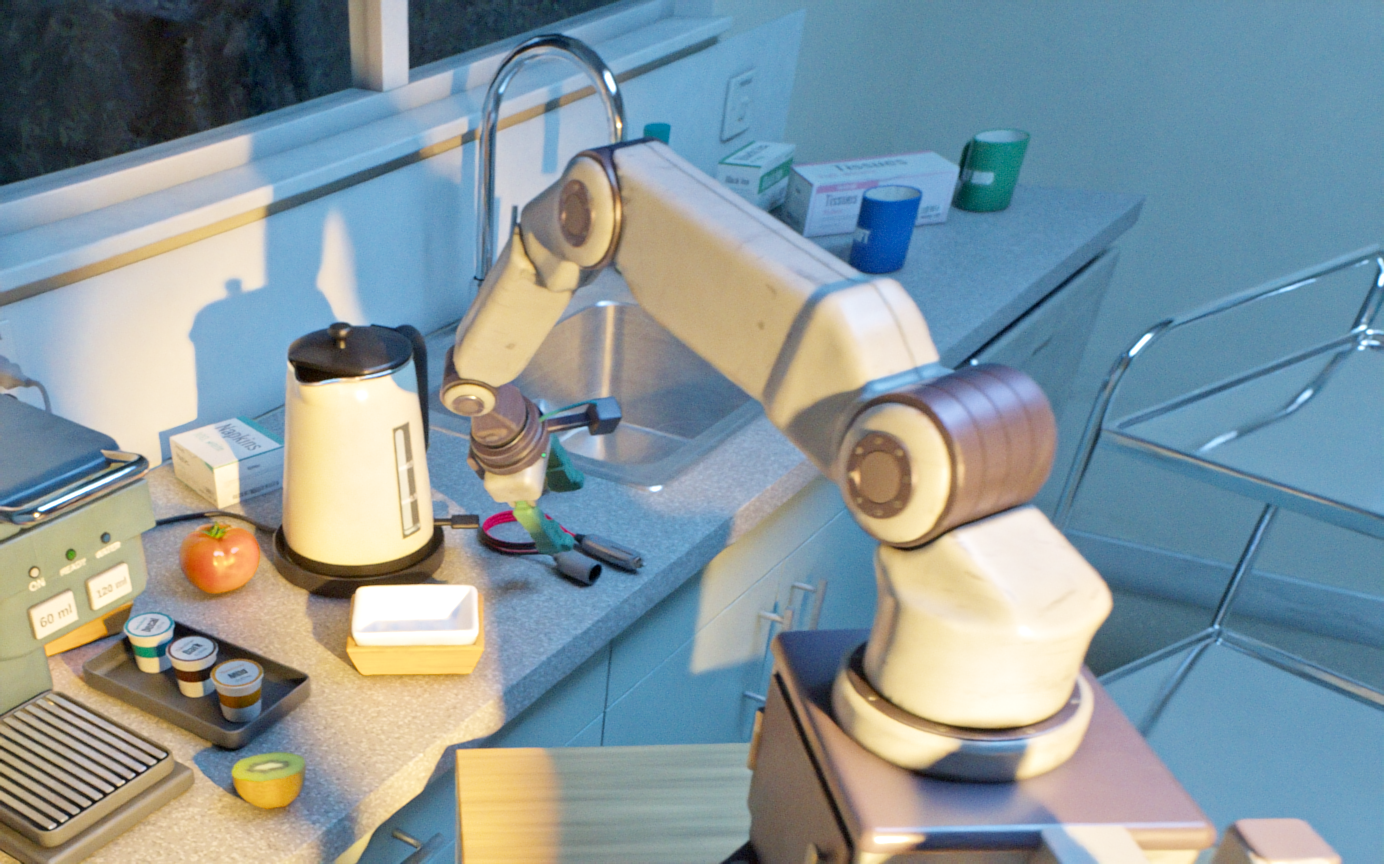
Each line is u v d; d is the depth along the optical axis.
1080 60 2.615
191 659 1.134
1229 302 1.860
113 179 1.459
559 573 1.326
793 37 2.362
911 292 1.905
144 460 0.837
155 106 6.007
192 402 1.569
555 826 1.012
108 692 1.166
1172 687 2.277
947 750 0.693
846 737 0.736
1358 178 2.461
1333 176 2.479
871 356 0.698
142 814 1.021
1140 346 1.814
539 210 0.908
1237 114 2.516
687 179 0.807
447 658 1.164
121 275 1.426
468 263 1.885
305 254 1.627
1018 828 0.673
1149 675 2.307
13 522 0.786
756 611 1.701
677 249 0.794
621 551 1.320
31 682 1.101
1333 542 2.738
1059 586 0.667
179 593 1.317
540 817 1.022
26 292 1.349
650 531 1.390
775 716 0.823
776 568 1.695
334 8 6.616
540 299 0.965
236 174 1.554
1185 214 2.625
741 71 2.270
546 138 1.920
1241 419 1.895
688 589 1.501
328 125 1.675
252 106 6.428
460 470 1.524
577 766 1.072
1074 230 2.062
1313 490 1.725
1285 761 2.113
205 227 1.496
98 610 0.903
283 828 1.020
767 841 0.847
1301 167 2.498
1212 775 2.091
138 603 1.303
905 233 1.943
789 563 1.725
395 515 1.271
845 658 0.756
